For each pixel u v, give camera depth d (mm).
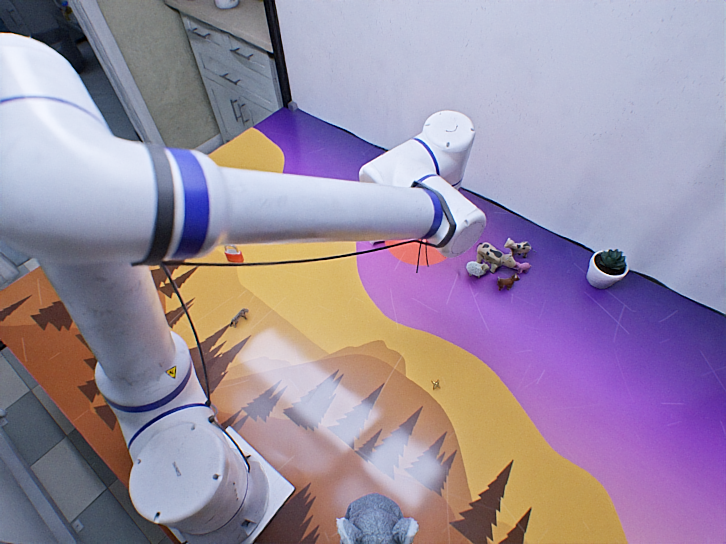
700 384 1110
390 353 1172
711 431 1041
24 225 331
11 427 1815
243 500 855
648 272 1302
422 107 1426
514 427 1053
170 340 759
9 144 334
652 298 1262
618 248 1300
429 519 941
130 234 374
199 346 739
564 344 1180
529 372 1135
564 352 1167
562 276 1313
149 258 406
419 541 918
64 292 561
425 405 1088
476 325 1219
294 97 1823
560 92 1116
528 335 1198
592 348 1172
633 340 1185
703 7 839
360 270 1338
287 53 1675
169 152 411
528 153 1293
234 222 453
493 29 1117
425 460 1012
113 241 368
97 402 1106
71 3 1932
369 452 1024
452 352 1171
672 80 947
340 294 1287
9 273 2242
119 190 358
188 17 2191
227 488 761
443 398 1097
